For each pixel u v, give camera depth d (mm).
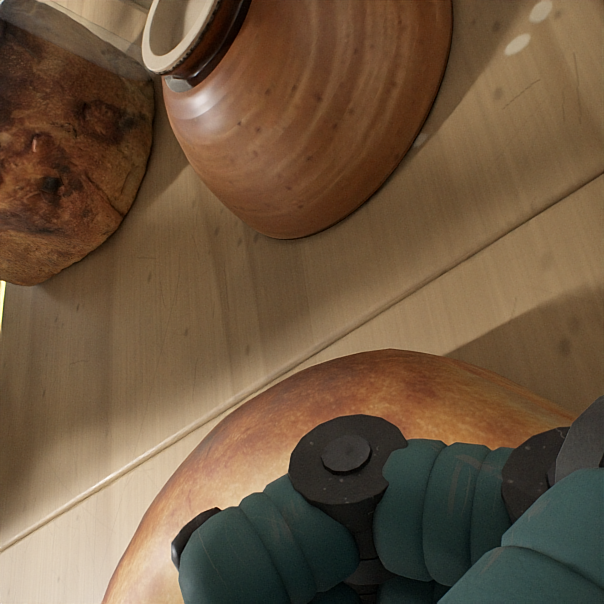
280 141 242
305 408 183
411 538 79
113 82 389
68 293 437
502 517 75
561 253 193
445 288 220
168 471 305
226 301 307
